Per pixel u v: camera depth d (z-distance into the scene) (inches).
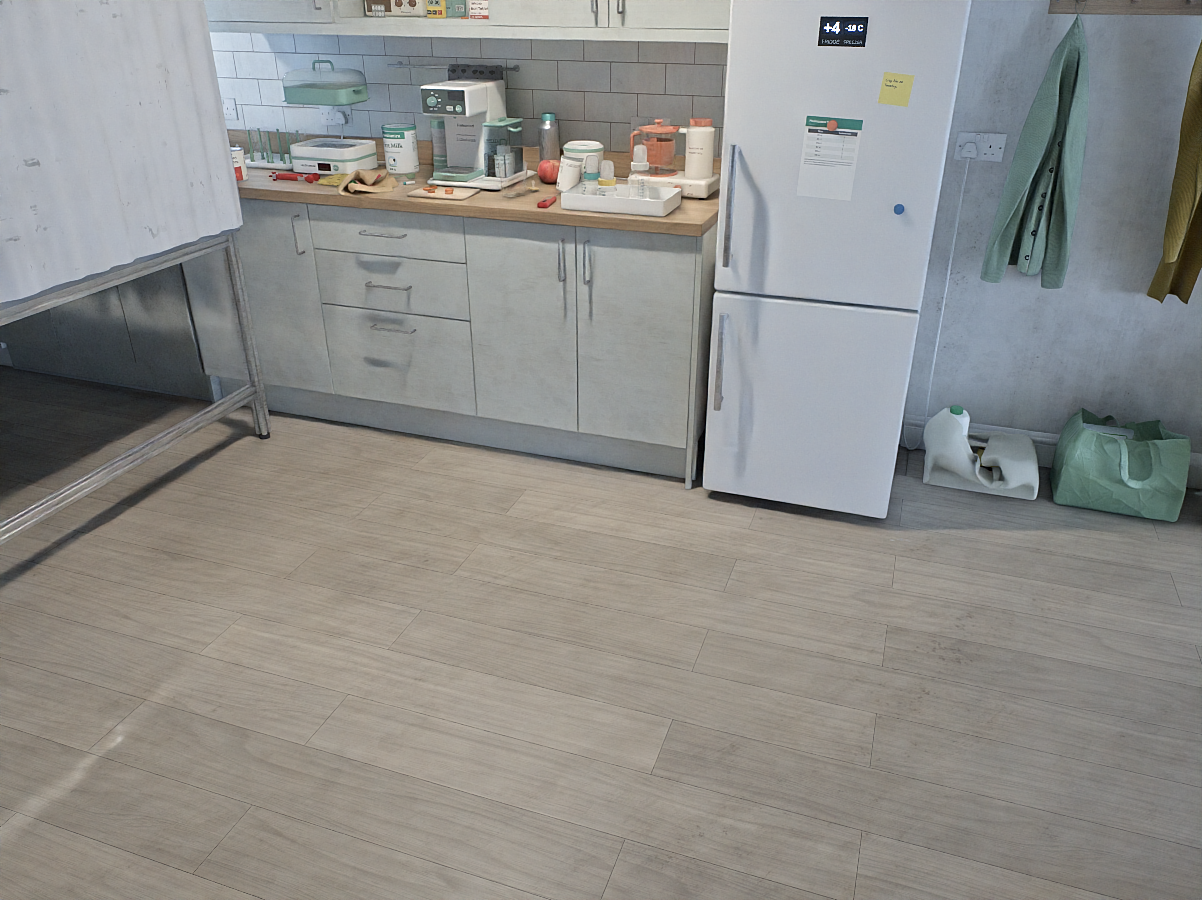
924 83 92.07
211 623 98.10
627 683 89.77
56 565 107.83
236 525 115.82
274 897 68.73
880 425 109.01
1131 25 105.51
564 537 113.40
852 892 69.16
